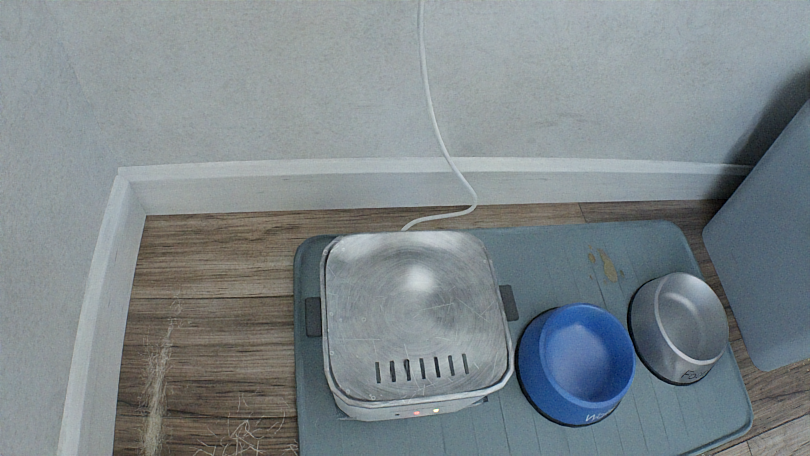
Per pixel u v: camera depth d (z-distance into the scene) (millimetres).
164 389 481
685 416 534
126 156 535
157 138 521
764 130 665
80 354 401
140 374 485
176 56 432
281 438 474
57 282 381
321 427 486
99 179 489
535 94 553
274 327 553
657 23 470
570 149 652
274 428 480
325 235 630
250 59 455
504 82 532
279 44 447
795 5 443
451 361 442
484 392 417
